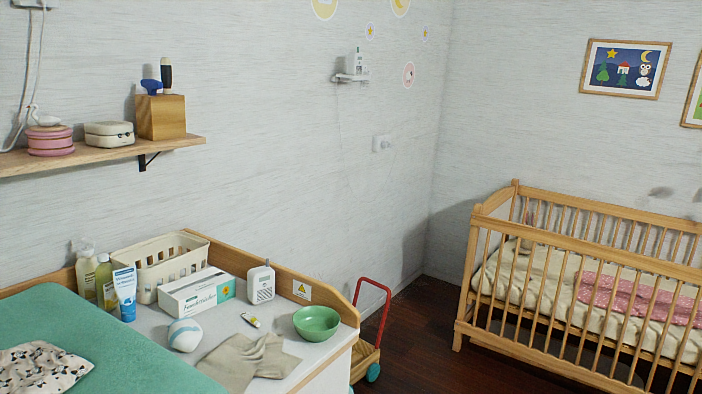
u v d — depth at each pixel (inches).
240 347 46.80
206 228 69.22
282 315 53.00
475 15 119.20
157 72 57.18
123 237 58.39
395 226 122.35
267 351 46.63
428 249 142.13
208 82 63.69
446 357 106.31
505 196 112.74
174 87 59.57
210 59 63.12
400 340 111.29
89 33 49.75
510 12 114.49
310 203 89.19
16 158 43.37
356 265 109.67
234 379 42.62
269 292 55.12
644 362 109.31
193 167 64.80
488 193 127.78
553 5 109.02
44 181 49.36
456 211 134.22
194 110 62.83
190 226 66.68
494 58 118.98
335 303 52.06
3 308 44.41
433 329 116.50
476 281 101.44
